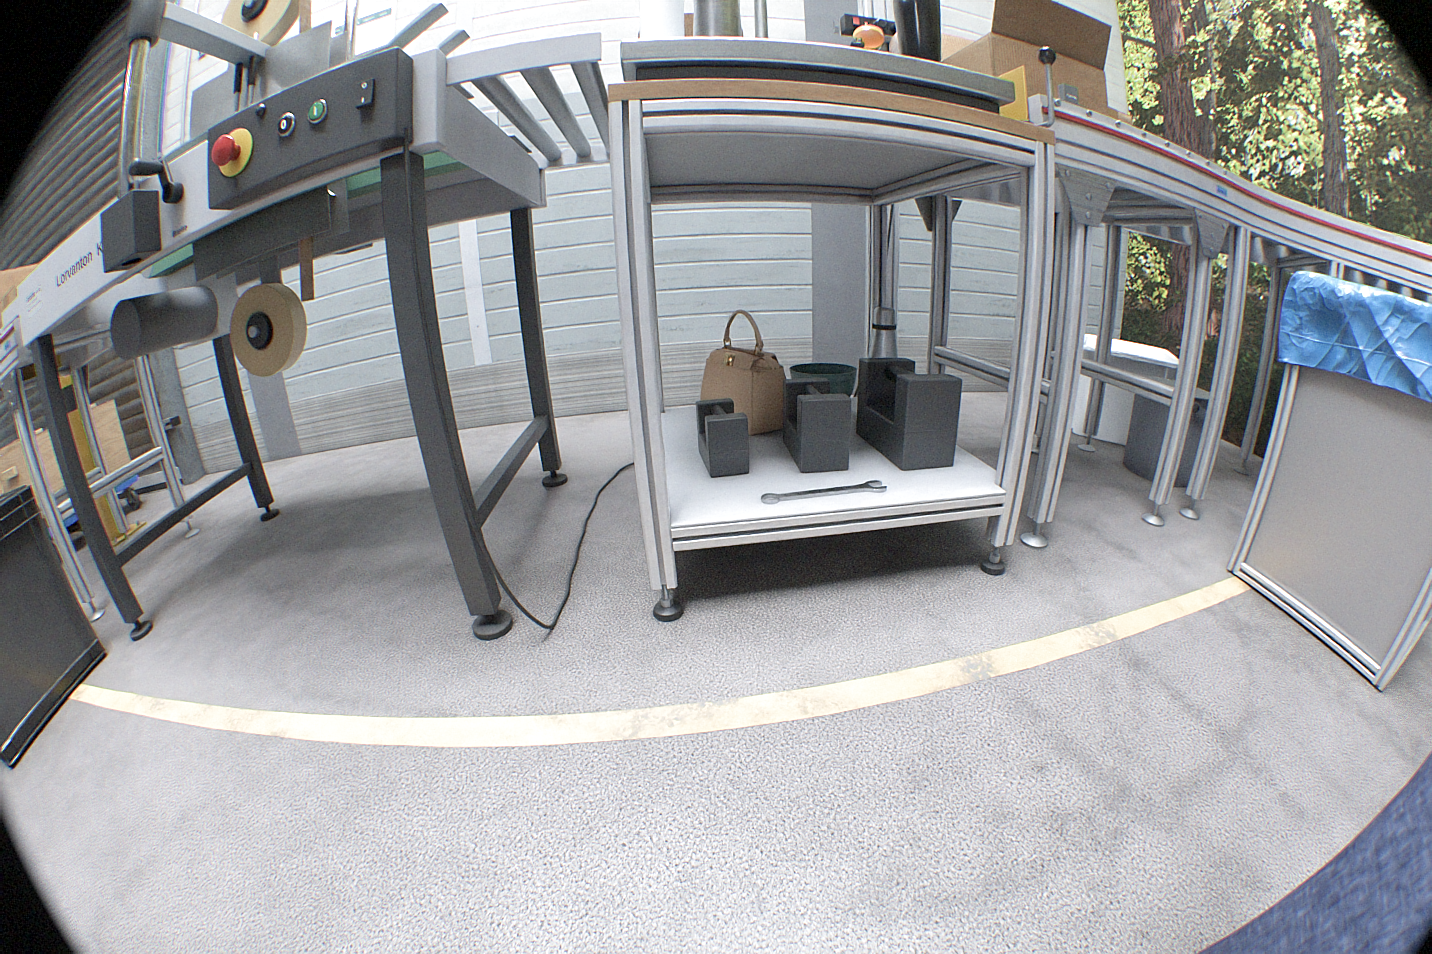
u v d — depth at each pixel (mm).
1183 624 668
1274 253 950
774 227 1747
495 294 1682
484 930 336
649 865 419
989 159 571
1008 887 366
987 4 1374
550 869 406
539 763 528
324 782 451
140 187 314
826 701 617
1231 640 609
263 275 712
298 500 1287
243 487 1448
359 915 316
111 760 343
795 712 603
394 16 1081
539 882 392
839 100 500
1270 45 737
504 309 1714
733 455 853
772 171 922
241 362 726
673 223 1687
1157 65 1321
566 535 1040
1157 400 929
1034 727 542
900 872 401
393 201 462
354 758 495
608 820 465
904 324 1982
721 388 1124
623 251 549
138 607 619
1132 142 603
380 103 368
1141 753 471
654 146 686
